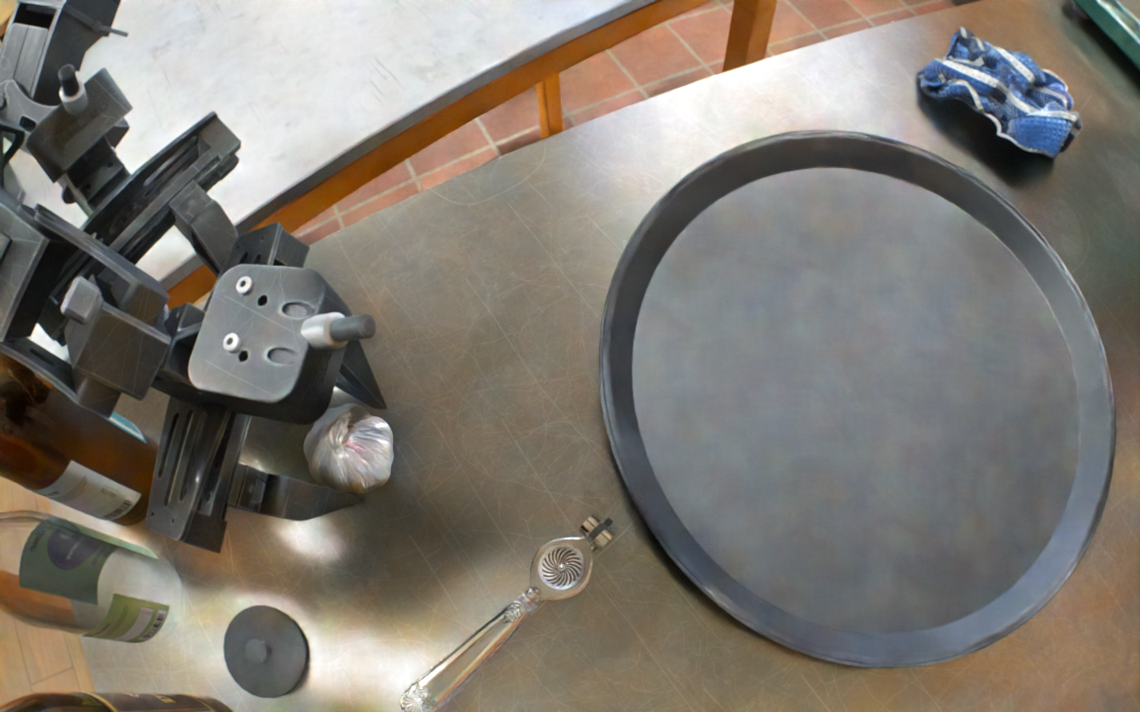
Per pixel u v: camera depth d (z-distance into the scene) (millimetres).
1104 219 454
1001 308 418
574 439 396
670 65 1716
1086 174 472
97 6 298
